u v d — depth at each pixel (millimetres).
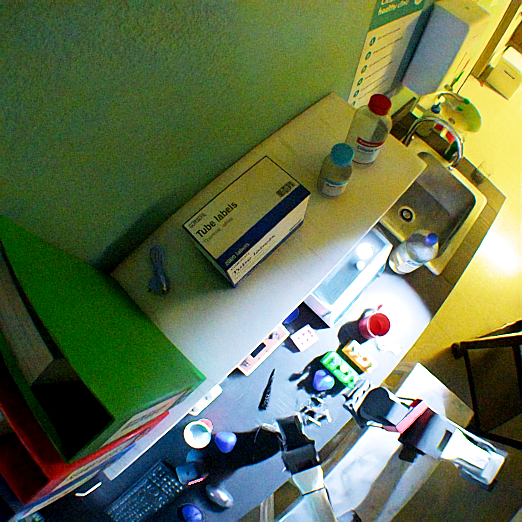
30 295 179
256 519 1476
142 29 219
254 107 459
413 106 1331
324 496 515
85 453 158
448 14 565
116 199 375
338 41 467
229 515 775
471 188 1143
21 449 176
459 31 583
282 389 910
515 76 2284
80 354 184
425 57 737
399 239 1063
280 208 397
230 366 441
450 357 1794
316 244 500
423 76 798
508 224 2102
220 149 481
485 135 2382
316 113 585
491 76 2544
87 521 720
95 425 206
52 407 175
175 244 496
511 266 1993
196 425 856
